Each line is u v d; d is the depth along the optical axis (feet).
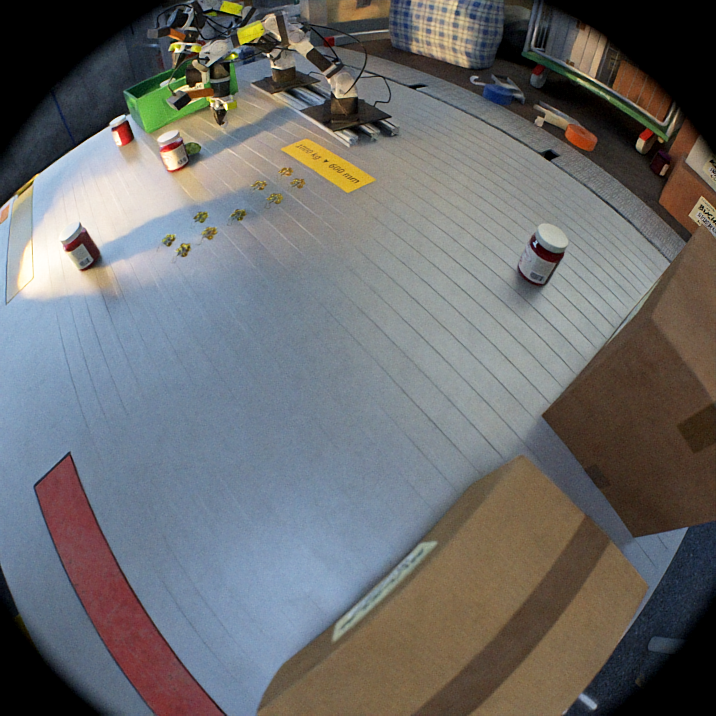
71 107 8.734
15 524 1.488
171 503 1.646
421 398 1.905
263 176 2.716
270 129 3.107
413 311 2.130
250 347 2.023
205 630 1.385
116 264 2.338
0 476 1.608
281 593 1.492
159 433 1.799
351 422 1.849
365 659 0.878
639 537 1.537
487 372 1.971
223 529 1.610
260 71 4.095
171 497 1.663
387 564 1.560
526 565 0.994
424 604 0.954
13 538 1.445
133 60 8.423
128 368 1.960
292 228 2.423
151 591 1.445
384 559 1.570
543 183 2.798
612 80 3.577
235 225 2.452
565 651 0.847
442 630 0.917
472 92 3.735
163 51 5.941
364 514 1.660
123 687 1.164
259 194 2.605
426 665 0.867
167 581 1.477
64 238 1.985
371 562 1.564
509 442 1.804
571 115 3.776
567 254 2.398
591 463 1.643
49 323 2.125
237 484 1.707
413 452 1.786
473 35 3.648
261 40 2.769
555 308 2.172
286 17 1.885
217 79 2.272
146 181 2.810
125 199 2.707
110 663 1.220
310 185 2.636
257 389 1.914
